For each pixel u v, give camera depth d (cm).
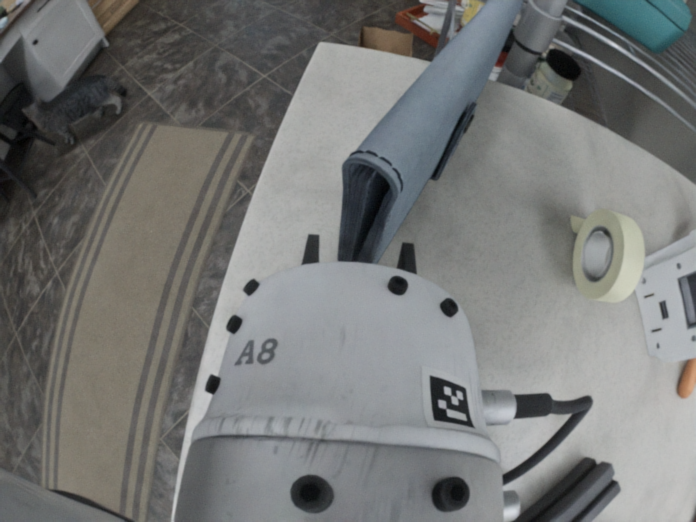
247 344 8.4
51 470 88.9
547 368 18.3
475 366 9.0
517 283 19.7
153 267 113.3
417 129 9.9
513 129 22.8
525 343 18.7
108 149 128.2
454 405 7.2
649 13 14.5
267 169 21.5
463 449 5.4
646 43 17.9
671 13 12.4
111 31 156.7
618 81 61.8
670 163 44.3
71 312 108.1
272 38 144.7
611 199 21.5
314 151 21.9
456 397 7.4
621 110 61.9
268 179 21.4
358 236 14.3
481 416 7.8
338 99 23.1
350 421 6.4
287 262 19.9
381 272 9.6
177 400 101.7
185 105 133.3
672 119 42.1
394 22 148.7
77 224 118.4
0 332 104.3
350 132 22.3
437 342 8.3
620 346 18.5
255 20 149.7
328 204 20.9
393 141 9.5
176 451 96.9
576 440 16.9
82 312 108.3
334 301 8.6
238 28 148.0
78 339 105.4
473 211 20.9
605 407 17.4
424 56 141.4
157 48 146.5
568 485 15.1
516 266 20.0
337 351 7.6
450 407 7.1
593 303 19.3
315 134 22.3
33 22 83.1
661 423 16.7
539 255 20.2
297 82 135.6
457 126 17.5
